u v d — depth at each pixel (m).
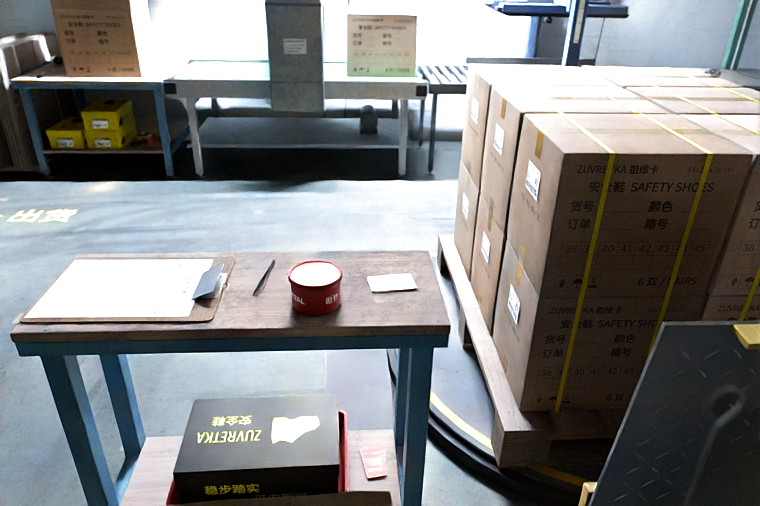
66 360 0.995
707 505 1.087
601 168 1.293
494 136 1.858
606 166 1.292
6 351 2.144
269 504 0.836
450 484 1.663
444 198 3.555
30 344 0.946
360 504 0.839
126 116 3.764
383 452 1.357
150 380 2.023
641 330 1.515
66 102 4.155
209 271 1.099
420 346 1.001
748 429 0.960
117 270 1.109
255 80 3.482
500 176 1.791
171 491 1.190
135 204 3.360
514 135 1.642
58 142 3.622
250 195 3.522
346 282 1.097
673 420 0.934
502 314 1.795
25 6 3.951
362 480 1.287
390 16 3.535
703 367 0.866
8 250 2.832
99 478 1.127
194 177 3.766
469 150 2.216
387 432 1.416
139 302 1.013
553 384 1.585
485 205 1.986
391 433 1.413
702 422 0.942
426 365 1.047
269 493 1.196
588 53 4.353
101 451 1.134
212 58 4.191
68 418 1.050
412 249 2.946
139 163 3.975
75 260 1.139
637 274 1.432
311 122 4.190
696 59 4.428
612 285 1.443
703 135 1.421
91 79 3.439
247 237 3.020
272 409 1.303
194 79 3.457
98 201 3.385
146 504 1.219
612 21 4.255
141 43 3.510
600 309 1.476
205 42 4.136
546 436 1.582
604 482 1.022
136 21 3.427
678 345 0.835
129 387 1.285
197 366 2.096
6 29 4.011
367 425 1.806
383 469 1.308
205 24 4.080
